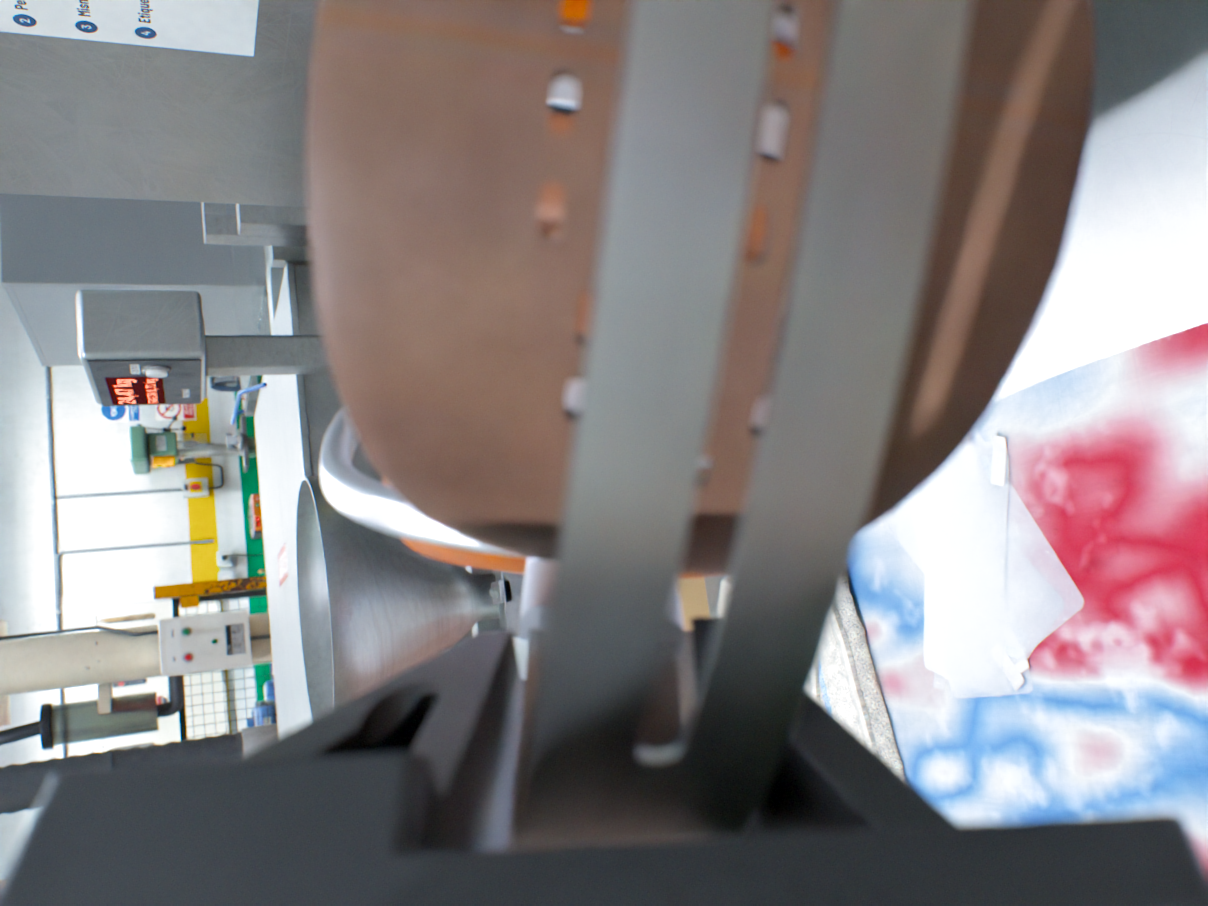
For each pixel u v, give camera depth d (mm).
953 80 59
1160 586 506
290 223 1296
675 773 79
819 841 71
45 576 5407
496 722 111
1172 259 491
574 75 81
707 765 79
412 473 98
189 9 606
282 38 646
